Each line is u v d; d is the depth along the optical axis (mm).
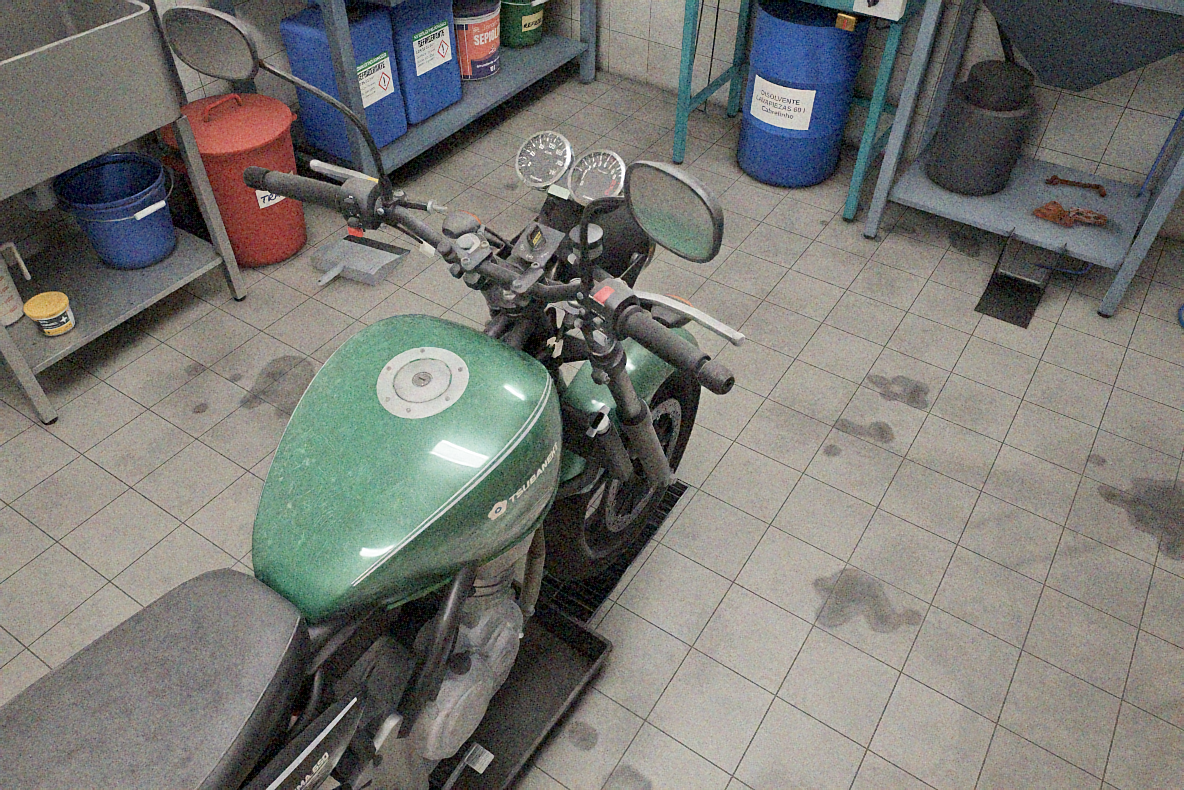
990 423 2433
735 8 3462
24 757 919
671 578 2064
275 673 989
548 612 1925
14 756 919
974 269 2939
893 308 2789
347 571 1068
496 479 1113
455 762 1750
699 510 2208
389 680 1346
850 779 1738
